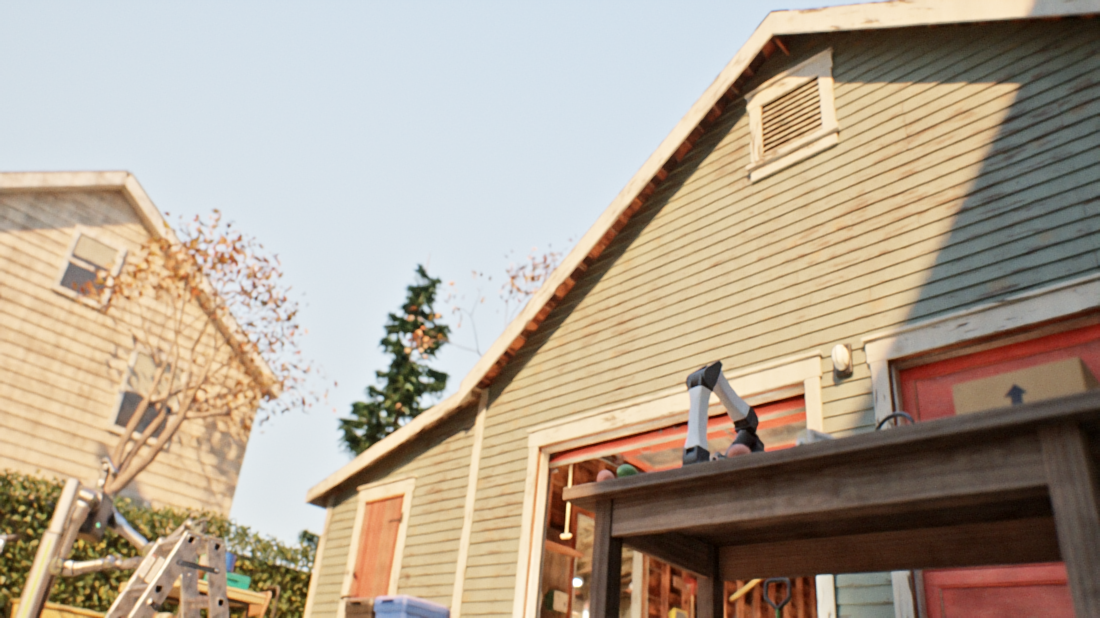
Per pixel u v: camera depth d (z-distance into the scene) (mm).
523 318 6777
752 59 5956
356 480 8495
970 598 3736
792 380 4746
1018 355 3958
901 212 4631
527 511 6151
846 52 5413
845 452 1733
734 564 2562
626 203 6265
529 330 6989
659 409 5480
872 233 4733
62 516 5345
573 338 6536
